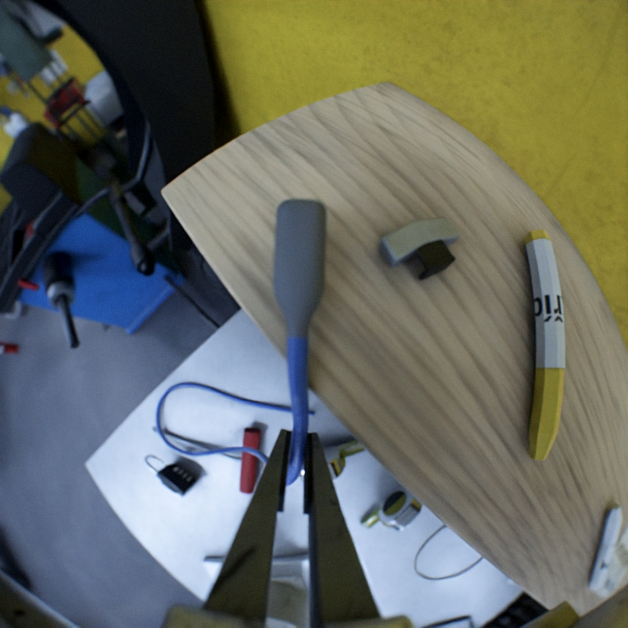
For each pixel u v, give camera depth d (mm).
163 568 835
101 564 756
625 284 55
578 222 68
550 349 55
